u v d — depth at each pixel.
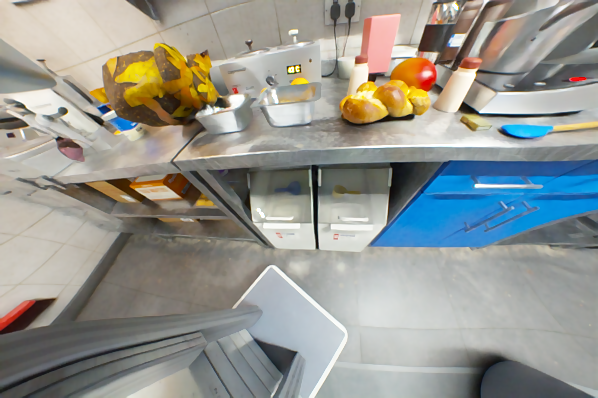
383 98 0.287
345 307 0.835
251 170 0.625
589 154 0.228
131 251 1.260
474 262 0.858
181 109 0.362
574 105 0.250
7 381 0.108
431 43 0.338
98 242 1.121
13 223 0.747
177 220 1.099
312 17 0.504
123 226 1.041
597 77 0.229
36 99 0.474
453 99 0.306
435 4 0.291
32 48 0.605
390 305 0.808
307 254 1.054
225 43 0.585
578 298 0.664
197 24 0.528
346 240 0.768
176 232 1.078
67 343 0.136
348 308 0.830
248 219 0.686
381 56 0.365
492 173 0.332
